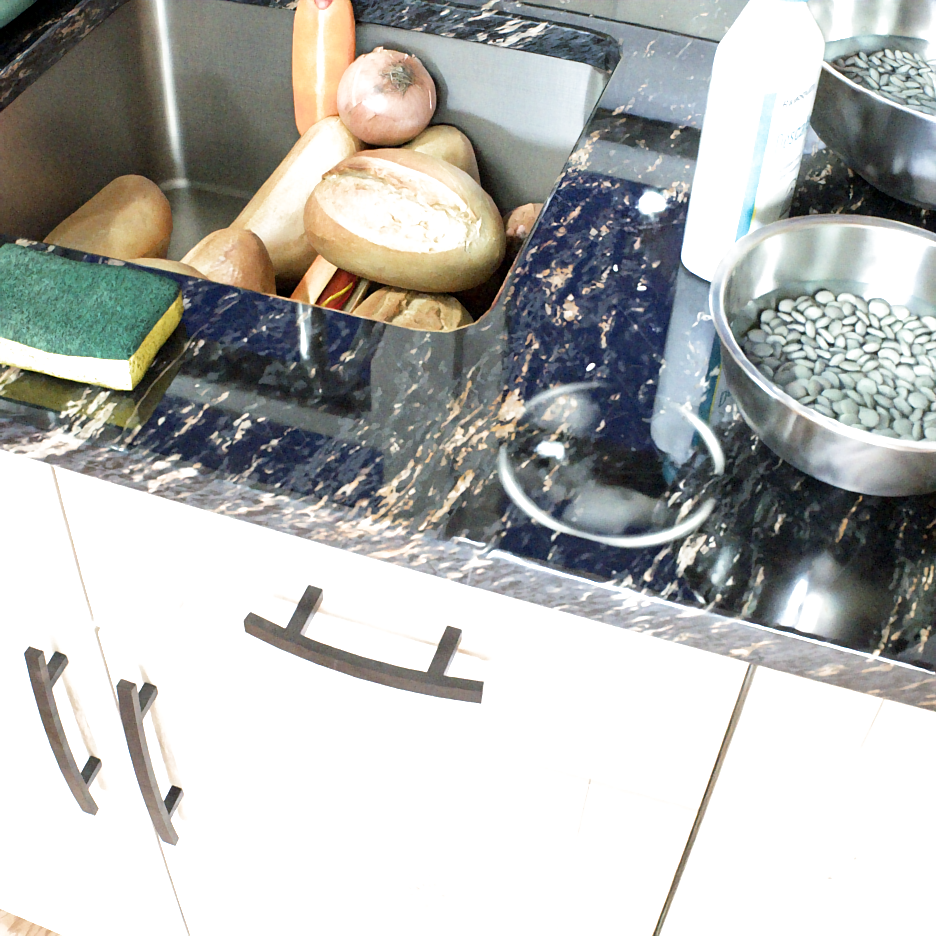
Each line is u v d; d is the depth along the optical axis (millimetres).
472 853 869
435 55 1004
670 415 665
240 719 826
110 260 734
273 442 640
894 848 719
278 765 869
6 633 854
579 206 786
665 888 809
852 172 831
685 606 583
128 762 924
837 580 595
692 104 877
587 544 604
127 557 741
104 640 814
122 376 649
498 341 698
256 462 630
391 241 903
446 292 943
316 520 621
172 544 731
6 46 909
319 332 697
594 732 719
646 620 596
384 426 651
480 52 990
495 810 804
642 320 715
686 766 709
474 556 603
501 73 997
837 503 628
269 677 780
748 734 673
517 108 1013
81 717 900
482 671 720
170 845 1004
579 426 656
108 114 1048
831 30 850
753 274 655
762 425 598
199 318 702
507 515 614
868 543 611
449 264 913
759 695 648
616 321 714
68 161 1009
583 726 721
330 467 630
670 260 754
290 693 787
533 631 669
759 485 634
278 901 1031
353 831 901
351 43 982
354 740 799
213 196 1148
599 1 979
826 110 757
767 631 577
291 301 714
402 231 901
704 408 669
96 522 727
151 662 813
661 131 851
